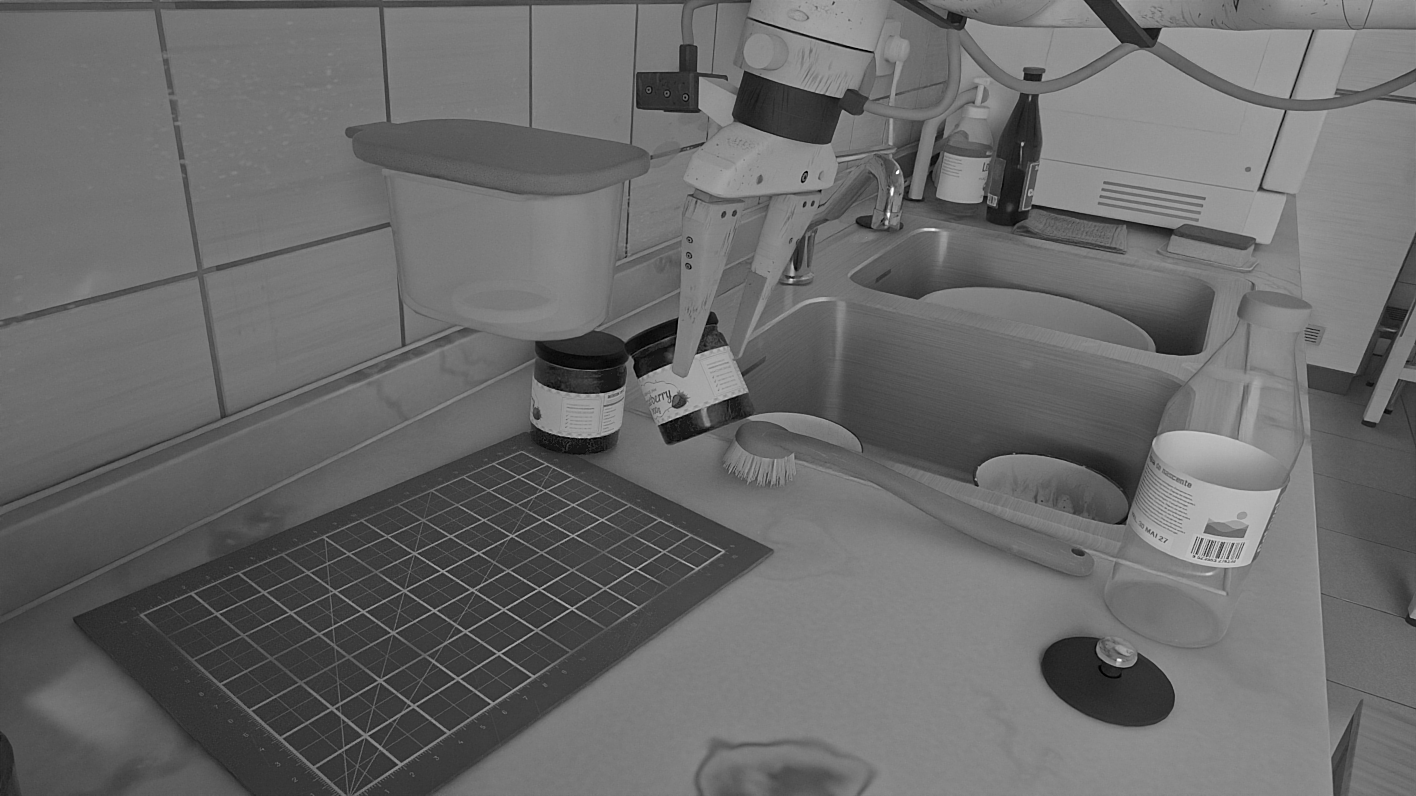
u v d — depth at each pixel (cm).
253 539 56.8
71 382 50.8
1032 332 99.3
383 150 49.0
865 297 105.6
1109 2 49.6
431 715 44.7
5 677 45.4
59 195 47.7
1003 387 99.9
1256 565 62.5
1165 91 135.8
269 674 46.4
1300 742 47.9
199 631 48.7
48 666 46.2
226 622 49.5
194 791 40.3
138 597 50.8
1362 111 286.3
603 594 54.0
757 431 67.0
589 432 67.3
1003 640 53.5
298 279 61.8
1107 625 55.5
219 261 56.5
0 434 48.4
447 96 68.8
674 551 58.4
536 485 64.1
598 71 83.6
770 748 45.0
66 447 51.6
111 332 52.0
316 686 45.9
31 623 48.9
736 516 63.2
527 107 76.7
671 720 46.1
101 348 51.7
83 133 47.8
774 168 55.4
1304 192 300.5
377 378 67.5
